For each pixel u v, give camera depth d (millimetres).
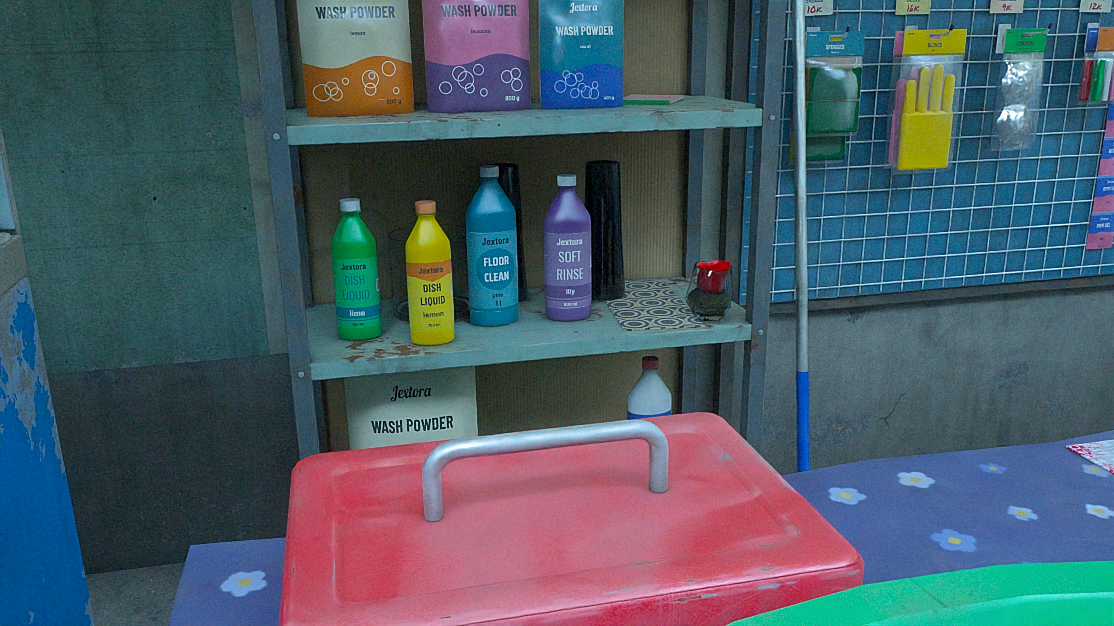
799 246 1721
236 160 1653
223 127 1632
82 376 1700
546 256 1587
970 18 1845
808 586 316
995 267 2029
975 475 527
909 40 1731
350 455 404
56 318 1660
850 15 1787
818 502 500
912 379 2121
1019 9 1855
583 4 1486
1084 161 2002
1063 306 2158
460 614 293
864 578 431
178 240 1669
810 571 316
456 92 1468
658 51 1749
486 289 1567
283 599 307
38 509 1035
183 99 1604
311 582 311
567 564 322
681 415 440
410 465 397
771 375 2033
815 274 1932
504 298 1579
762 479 377
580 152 1772
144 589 1762
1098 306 2181
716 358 1969
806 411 1767
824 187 1875
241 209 1679
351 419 1643
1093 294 2168
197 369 1745
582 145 1768
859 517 484
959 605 157
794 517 347
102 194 1618
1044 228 2028
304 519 351
